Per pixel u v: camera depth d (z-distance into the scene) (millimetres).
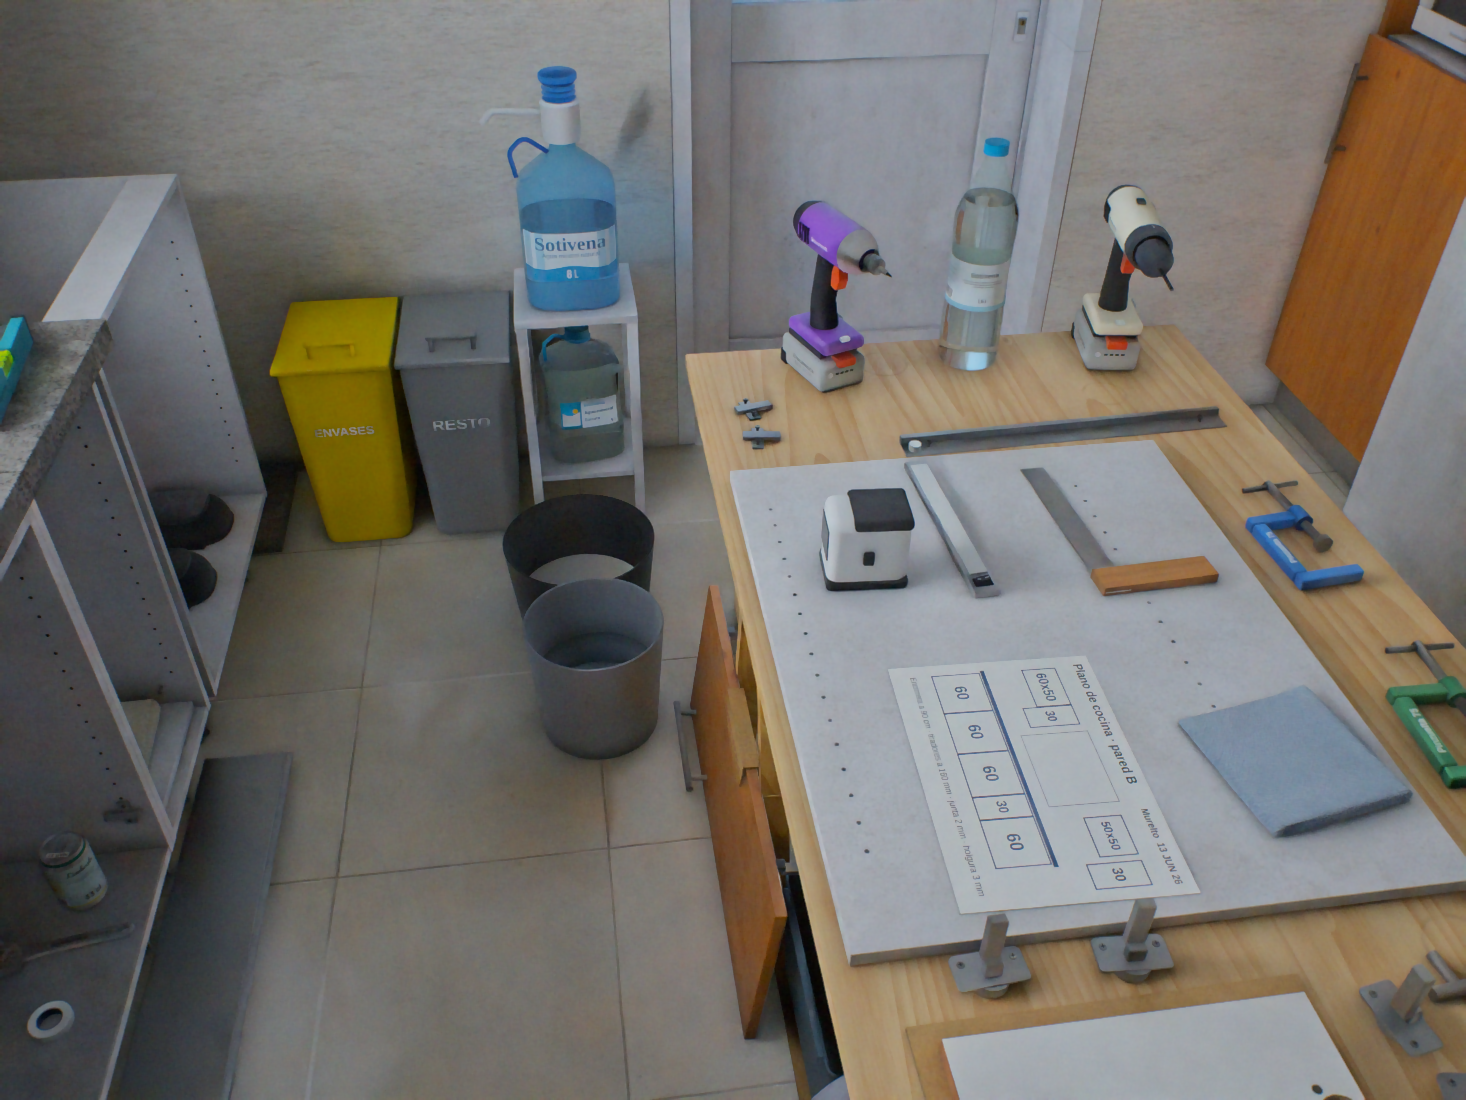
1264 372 3187
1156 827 1106
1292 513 1483
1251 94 2714
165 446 2480
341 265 2659
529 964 1913
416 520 2812
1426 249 2540
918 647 1292
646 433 3033
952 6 2705
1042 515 1477
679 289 2807
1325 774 1146
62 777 1751
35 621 1578
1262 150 2801
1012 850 1084
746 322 3129
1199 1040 939
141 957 1727
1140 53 2622
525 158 2574
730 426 1656
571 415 2679
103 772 1756
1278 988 994
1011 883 1056
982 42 2763
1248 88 2704
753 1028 1799
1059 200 2805
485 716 2329
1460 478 2410
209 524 2430
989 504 1494
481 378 2518
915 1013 978
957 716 1212
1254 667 1272
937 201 2999
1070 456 1578
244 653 2460
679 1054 1799
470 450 2629
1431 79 2486
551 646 2307
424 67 2434
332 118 2469
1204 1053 931
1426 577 2531
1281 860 1080
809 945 1897
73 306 1781
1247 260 2973
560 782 2203
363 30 2377
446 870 2051
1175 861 1076
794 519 1466
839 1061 1784
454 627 2526
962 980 987
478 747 2268
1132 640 1303
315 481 2629
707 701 2169
